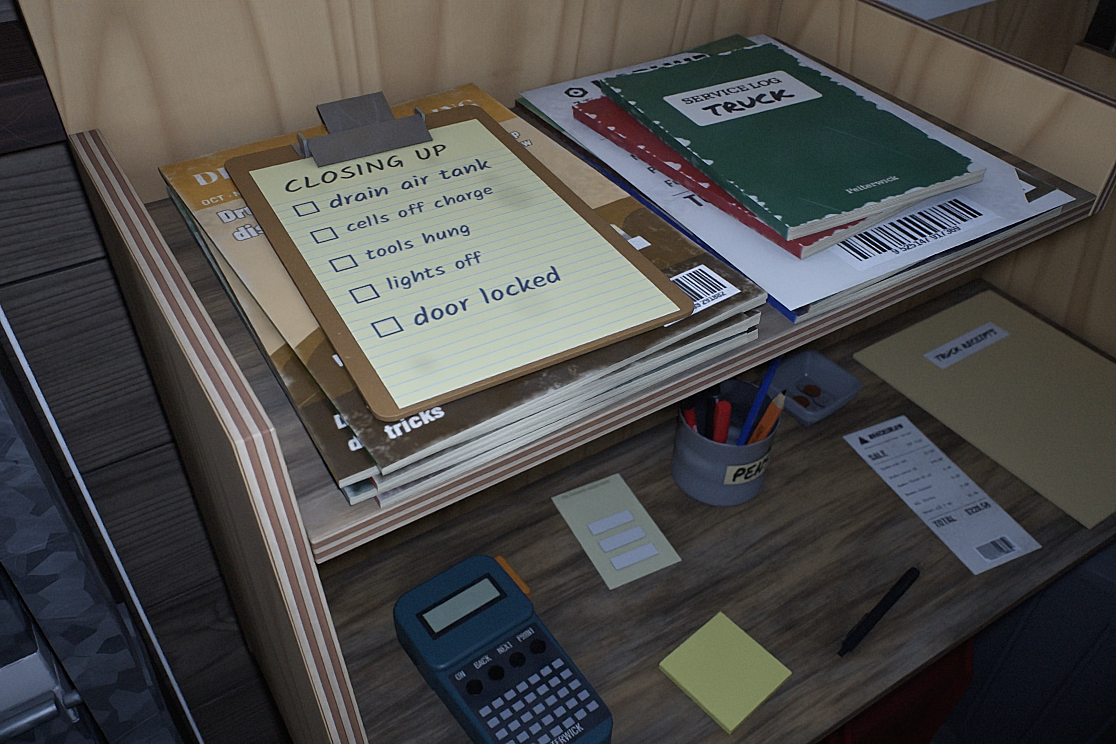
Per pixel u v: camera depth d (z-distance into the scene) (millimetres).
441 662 729
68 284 663
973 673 1680
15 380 650
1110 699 1520
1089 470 943
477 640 744
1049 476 935
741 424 946
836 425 991
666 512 898
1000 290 1176
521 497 909
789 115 589
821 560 859
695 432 859
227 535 544
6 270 635
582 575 841
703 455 869
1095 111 557
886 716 1441
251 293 445
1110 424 995
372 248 468
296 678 466
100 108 507
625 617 809
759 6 724
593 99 619
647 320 428
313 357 411
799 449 964
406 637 753
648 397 436
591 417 421
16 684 664
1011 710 1641
